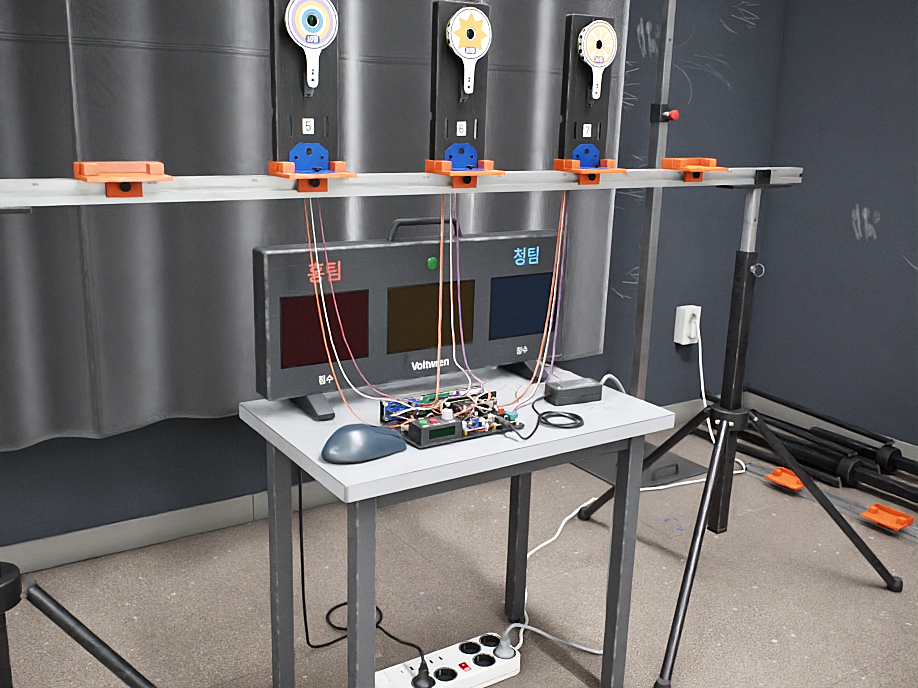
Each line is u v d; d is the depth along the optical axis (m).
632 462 1.551
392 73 2.038
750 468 2.743
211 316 1.903
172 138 1.809
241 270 1.921
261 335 1.422
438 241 1.541
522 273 1.654
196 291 1.886
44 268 1.737
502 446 1.360
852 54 2.850
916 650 1.862
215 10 1.761
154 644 1.806
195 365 1.927
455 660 1.714
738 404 1.950
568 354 2.501
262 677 1.712
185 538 2.246
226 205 1.863
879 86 2.789
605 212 2.471
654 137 2.557
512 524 1.864
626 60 2.698
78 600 1.955
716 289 3.150
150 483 2.181
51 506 2.064
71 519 2.096
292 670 1.625
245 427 2.285
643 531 2.357
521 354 1.696
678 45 2.799
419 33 2.021
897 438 2.872
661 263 2.972
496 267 1.618
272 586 1.584
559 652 1.819
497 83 2.211
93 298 1.757
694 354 3.164
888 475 2.778
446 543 2.261
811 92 2.986
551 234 1.673
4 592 1.168
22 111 1.655
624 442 1.538
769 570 2.173
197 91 1.786
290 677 1.626
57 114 1.670
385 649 1.812
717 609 1.995
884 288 2.851
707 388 3.243
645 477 2.692
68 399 1.808
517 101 2.227
